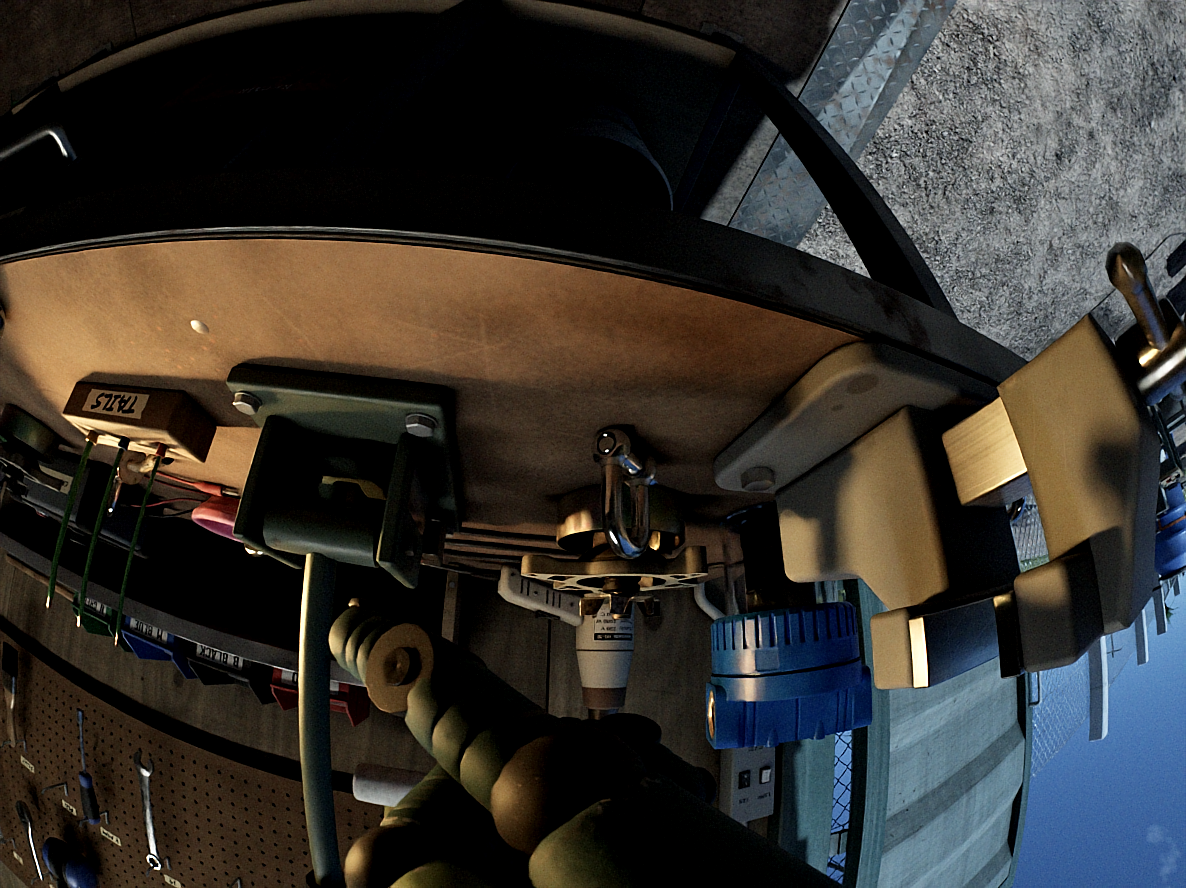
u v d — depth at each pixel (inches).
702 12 23.02
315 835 5.12
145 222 3.90
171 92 18.07
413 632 2.67
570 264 4.97
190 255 4.25
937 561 5.01
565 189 5.49
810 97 27.97
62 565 14.32
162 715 16.39
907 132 28.35
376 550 7.20
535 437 8.81
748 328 5.74
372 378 7.02
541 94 24.57
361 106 8.24
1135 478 2.12
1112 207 23.31
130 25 13.85
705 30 24.24
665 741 23.69
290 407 6.99
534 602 19.87
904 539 5.73
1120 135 15.05
